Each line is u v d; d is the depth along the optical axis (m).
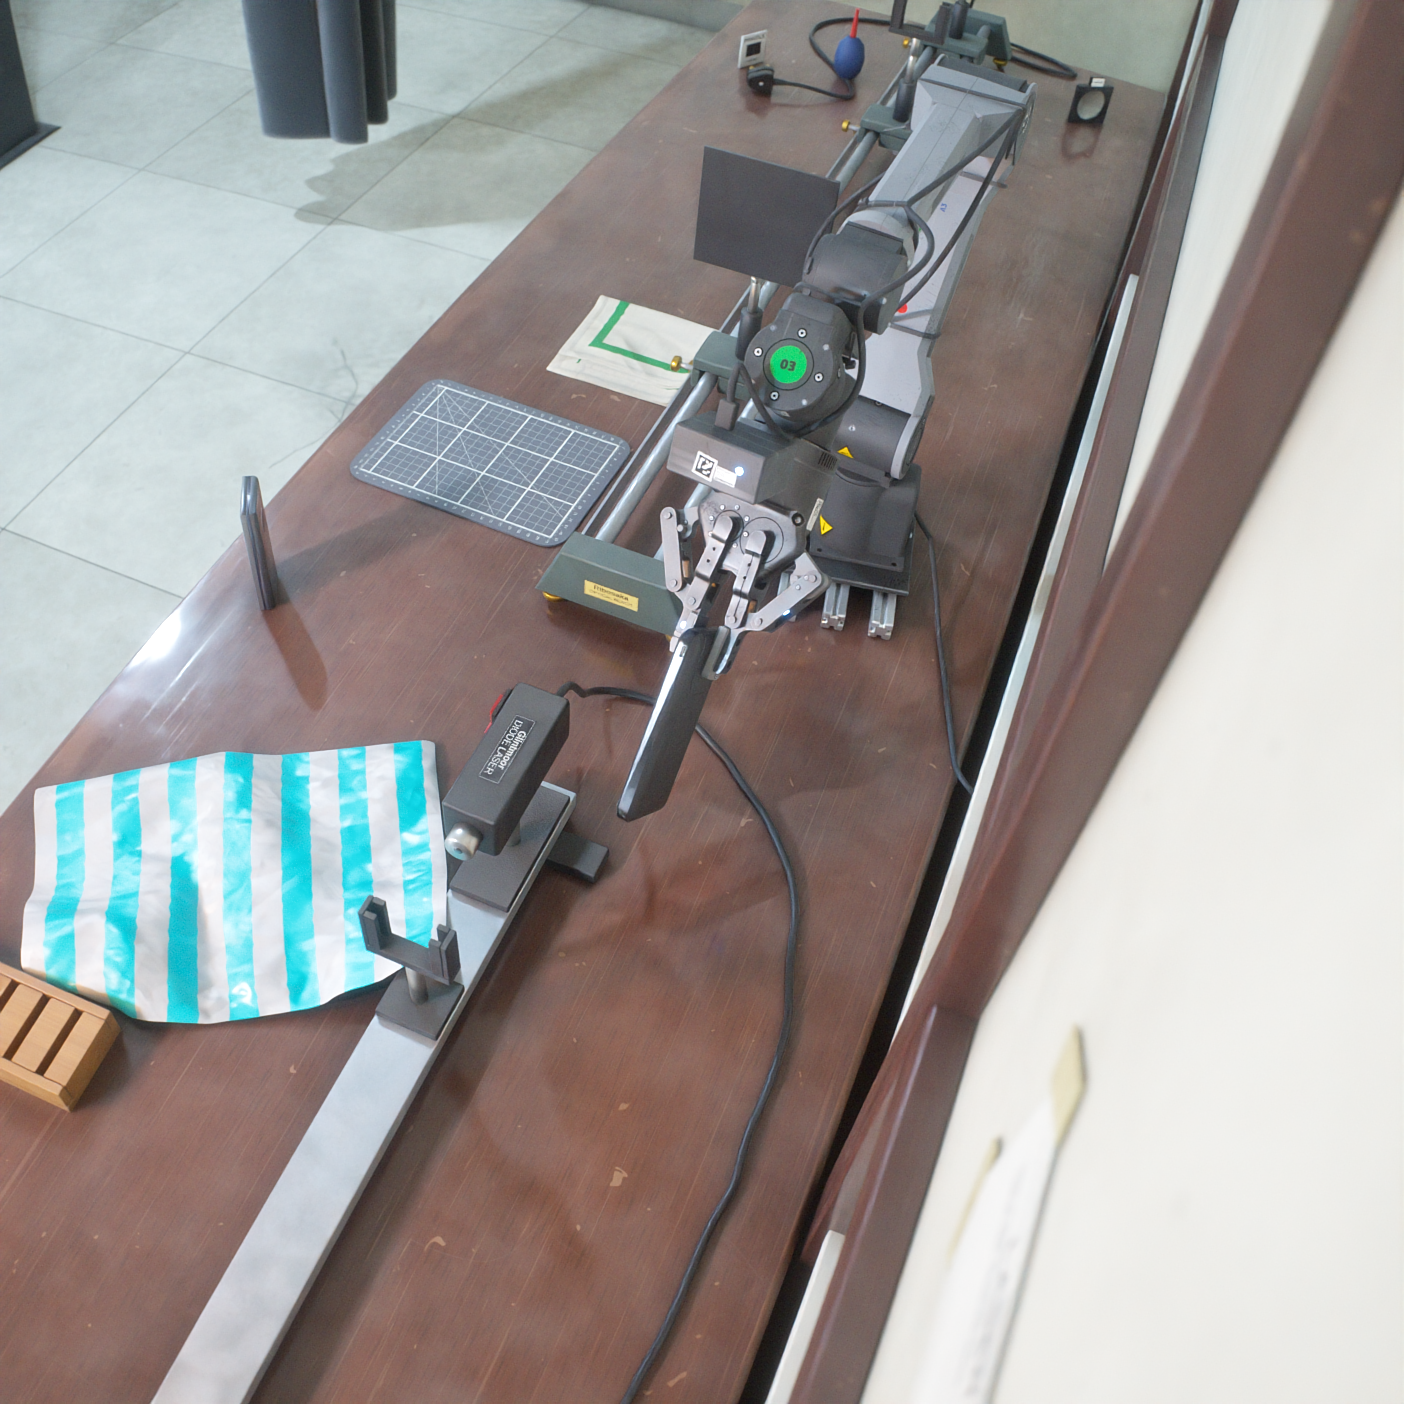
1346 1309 0.128
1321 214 0.286
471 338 1.449
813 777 1.114
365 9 2.749
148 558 2.377
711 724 1.140
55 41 3.692
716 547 0.924
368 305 2.909
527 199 3.240
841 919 1.031
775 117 1.838
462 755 1.097
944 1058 0.566
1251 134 0.696
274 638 1.157
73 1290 0.800
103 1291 0.803
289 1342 0.798
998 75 1.014
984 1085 0.484
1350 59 0.259
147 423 2.609
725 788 1.099
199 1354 0.761
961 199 1.086
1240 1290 0.160
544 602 1.211
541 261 1.555
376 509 1.268
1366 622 0.210
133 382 2.687
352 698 1.123
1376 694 0.193
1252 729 0.267
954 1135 0.516
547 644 1.180
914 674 1.195
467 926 0.967
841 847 1.073
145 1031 0.919
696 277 1.559
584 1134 0.905
